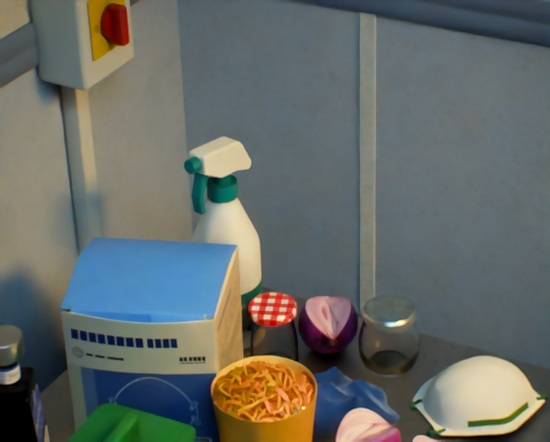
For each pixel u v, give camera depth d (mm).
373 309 1630
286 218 1939
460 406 1550
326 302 1703
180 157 1964
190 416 1530
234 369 1489
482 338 1861
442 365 1664
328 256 1932
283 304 1636
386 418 1564
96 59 1607
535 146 1696
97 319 1478
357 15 1741
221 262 1539
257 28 1825
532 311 1803
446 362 1668
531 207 1736
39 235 1710
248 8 1818
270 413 1428
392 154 1805
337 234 1907
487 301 1831
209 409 1523
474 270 1820
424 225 1828
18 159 1642
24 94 1626
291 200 1921
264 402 1432
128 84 1811
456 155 1758
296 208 1923
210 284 1504
